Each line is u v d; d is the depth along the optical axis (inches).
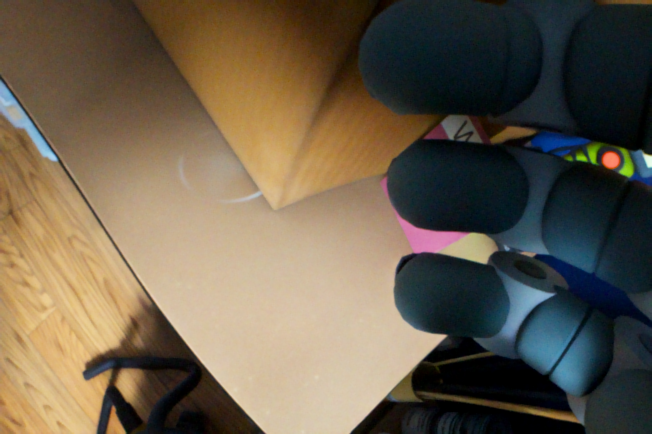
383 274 6.15
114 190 2.40
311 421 5.47
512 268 2.73
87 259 17.44
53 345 16.44
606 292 16.63
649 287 1.97
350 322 5.80
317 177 4.12
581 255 2.19
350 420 5.99
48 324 15.62
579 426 15.24
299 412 5.31
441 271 2.56
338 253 5.44
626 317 2.64
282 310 4.90
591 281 16.81
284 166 3.30
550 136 10.93
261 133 2.89
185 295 3.74
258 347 4.71
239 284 4.33
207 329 4.09
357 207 5.53
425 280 2.58
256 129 2.85
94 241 17.47
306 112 2.32
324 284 5.35
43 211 12.07
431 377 26.75
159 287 3.41
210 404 30.57
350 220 5.48
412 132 4.13
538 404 29.93
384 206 5.94
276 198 4.05
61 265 15.33
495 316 2.83
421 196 2.00
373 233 5.87
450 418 27.62
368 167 4.89
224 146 3.45
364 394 6.15
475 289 2.64
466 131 3.69
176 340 27.01
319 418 5.57
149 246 3.13
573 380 2.79
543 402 29.19
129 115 2.06
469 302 2.69
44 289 14.49
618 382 2.30
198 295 3.89
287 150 3.00
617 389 2.28
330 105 2.26
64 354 17.57
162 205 3.08
